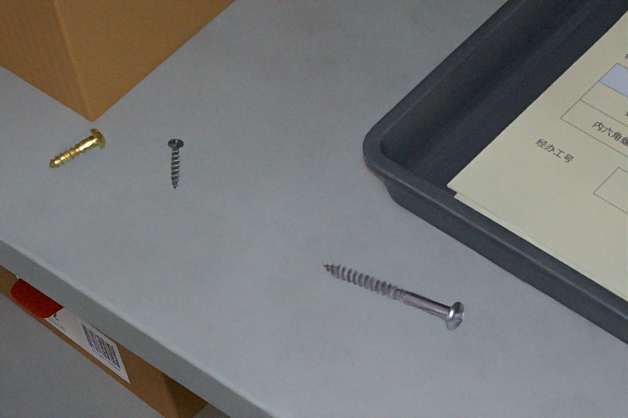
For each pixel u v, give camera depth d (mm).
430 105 668
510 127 684
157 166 706
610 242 646
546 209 658
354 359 640
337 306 654
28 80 741
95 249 687
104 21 690
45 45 698
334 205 682
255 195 690
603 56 698
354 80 717
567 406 616
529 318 639
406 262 661
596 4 717
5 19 708
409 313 648
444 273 656
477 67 680
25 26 698
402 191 655
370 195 682
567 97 688
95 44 695
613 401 614
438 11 733
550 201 660
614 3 717
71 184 708
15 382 1146
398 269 660
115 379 1133
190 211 691
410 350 639
